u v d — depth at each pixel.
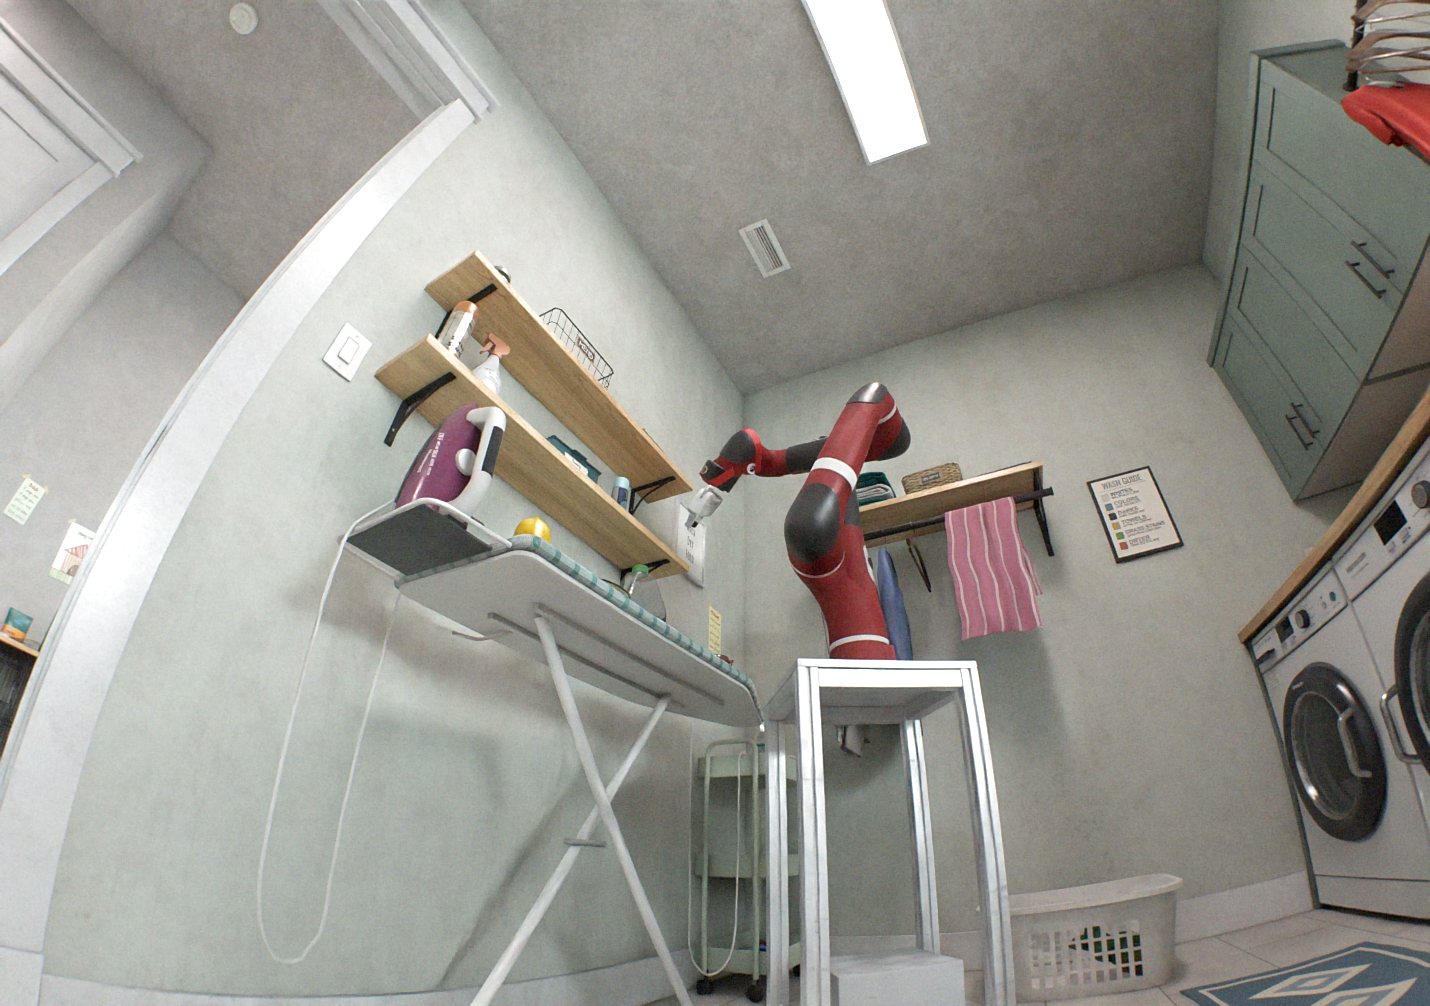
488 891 1.029
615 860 1.421
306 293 0.953
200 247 2.323
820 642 2.439
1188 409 2.097
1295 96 0.964
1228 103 1.610
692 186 2.345
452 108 1.462
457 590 0.916
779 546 2.801
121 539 0.579
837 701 1.257
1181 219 2.216
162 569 0.643
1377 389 1.138
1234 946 1.019
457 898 0.956
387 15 1.233
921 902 1.049
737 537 2.846
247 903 0.604
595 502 1.515
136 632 0.585
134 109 1.477
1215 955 1.006
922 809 1.173
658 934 0.992
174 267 2.247
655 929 0.990
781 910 1.021
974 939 1.547
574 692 1.483
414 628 1.078
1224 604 1.682
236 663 0.723
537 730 1.318
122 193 1.478
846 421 1.305
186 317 2.314
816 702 0.996
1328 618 1.049
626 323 2.296
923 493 2.210
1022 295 2.751
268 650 0.781
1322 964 0.666
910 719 1.280
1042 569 2.124
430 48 1.387
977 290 2.753
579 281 2.020
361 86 1.810
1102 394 2.353
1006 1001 0.720
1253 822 1.294
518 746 1.247
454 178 1.461
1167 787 1.507
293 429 0.911
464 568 0.848
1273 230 1.349
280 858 0.682
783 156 2.214
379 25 1.251
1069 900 1.361
